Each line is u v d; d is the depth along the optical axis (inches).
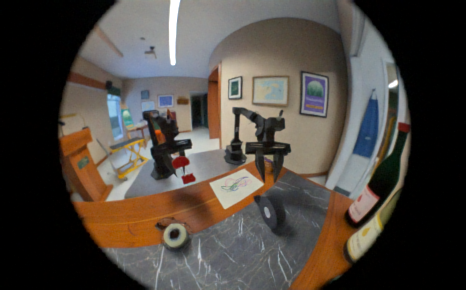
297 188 10.24
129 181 35.09
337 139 39.63
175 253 2.90
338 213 4.51
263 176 8.59
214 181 12.67
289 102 43.65
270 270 2.10
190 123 169.59
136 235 2.71
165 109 135.21
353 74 17.57
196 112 285.96
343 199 5.76
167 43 47.42
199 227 5.89
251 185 12.00
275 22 30.63
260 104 51.90
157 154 8.80
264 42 39.11
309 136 43.61
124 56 35.22
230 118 68.85
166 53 61.17
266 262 2.80
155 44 42.67
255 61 46.05
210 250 3.88
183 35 43.98
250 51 45.57
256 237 5.09
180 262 2.32
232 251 3.95
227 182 12.61
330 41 22.57
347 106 31.50
